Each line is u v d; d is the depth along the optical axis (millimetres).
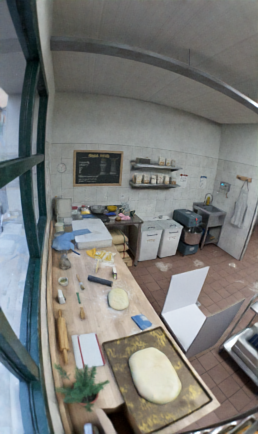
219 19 537
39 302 796
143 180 3112
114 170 3077
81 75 1707
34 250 1097
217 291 2550
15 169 577
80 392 467
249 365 1098
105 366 740
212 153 3717
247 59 870
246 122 2797
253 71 1013
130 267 3115
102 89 2266
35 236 1068
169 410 498
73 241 2018
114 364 757
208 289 2605
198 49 960
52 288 1273
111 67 1510
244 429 221
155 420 451
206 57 1054
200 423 764
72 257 1716
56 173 2752
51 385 493
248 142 2947
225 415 782
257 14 363
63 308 1104
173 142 3288
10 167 509
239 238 3421
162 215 3805
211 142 3603
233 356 1276
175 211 3719
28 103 773
